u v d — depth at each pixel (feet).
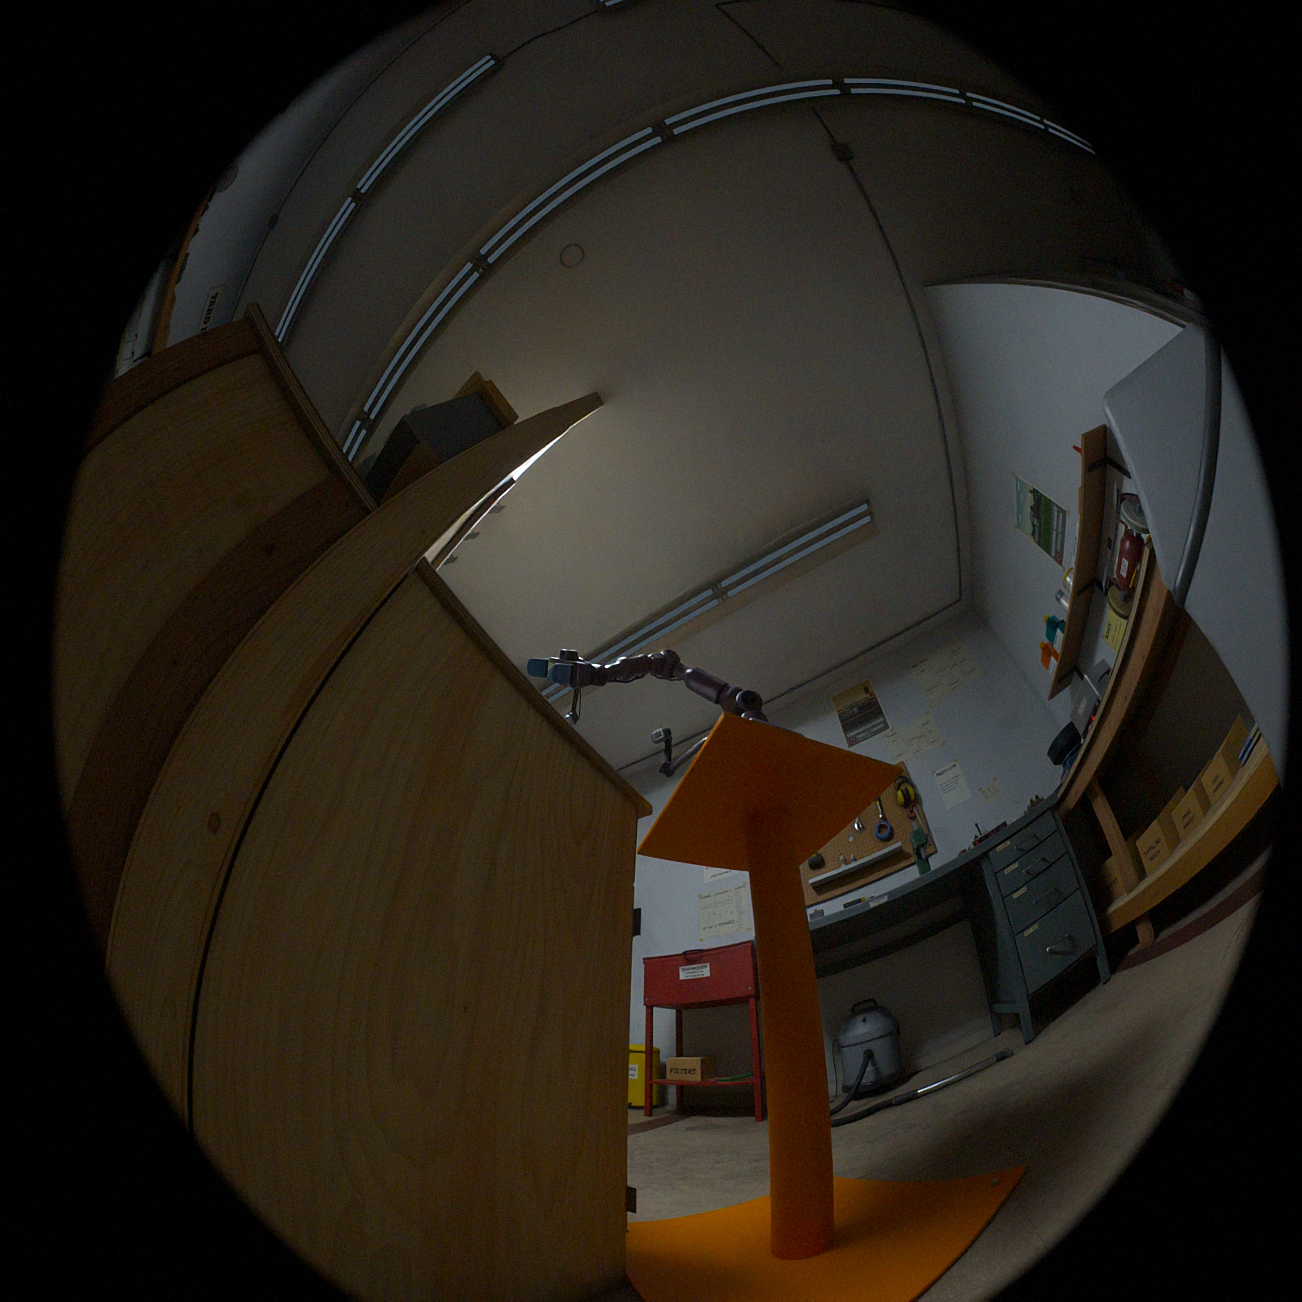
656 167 3.131
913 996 4.527
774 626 9.058
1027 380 2.876
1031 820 3.454
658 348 5.407
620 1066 1.395
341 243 2.485
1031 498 4.178
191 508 0.384
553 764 1.981
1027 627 5.749
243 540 0.650
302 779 0.746
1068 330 1.471
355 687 1.045
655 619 8.763
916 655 8.877
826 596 8.511
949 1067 2.852
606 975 1.654
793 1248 0.529
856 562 7.927
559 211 3.498
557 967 1.417
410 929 0.916
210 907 0.277
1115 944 1.928
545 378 5.625
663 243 4.156
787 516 7.365
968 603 8.387
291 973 0.455
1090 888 3.014
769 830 2.444
